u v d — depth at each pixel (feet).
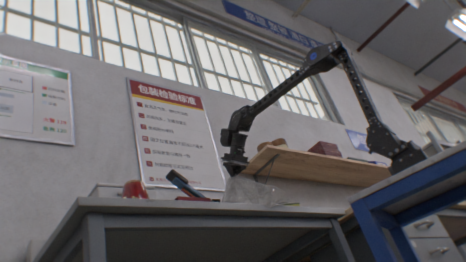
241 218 4.156
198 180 6.714
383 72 16.901
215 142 7.611
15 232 4.608
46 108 5.811
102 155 5.909
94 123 6.179
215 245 4.768
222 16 10.754
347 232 5.409
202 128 7.595
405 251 3.638
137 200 3.389
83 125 6.036
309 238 5.316
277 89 4.755
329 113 11.944
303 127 10.007
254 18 12.227
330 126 10.936
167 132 6.966
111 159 5.959
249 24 11.429
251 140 8.348
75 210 3.114
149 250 4.290
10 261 4.409
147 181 6.074
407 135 14.044
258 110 4.948
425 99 15.581
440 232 5.564
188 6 10.201
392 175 3.383
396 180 3.024
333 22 15.945
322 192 8.759
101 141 6.050
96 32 7.734
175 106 7.513
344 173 8.894
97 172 5.687
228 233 4.541
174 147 6.846
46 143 5.499
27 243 4.611
